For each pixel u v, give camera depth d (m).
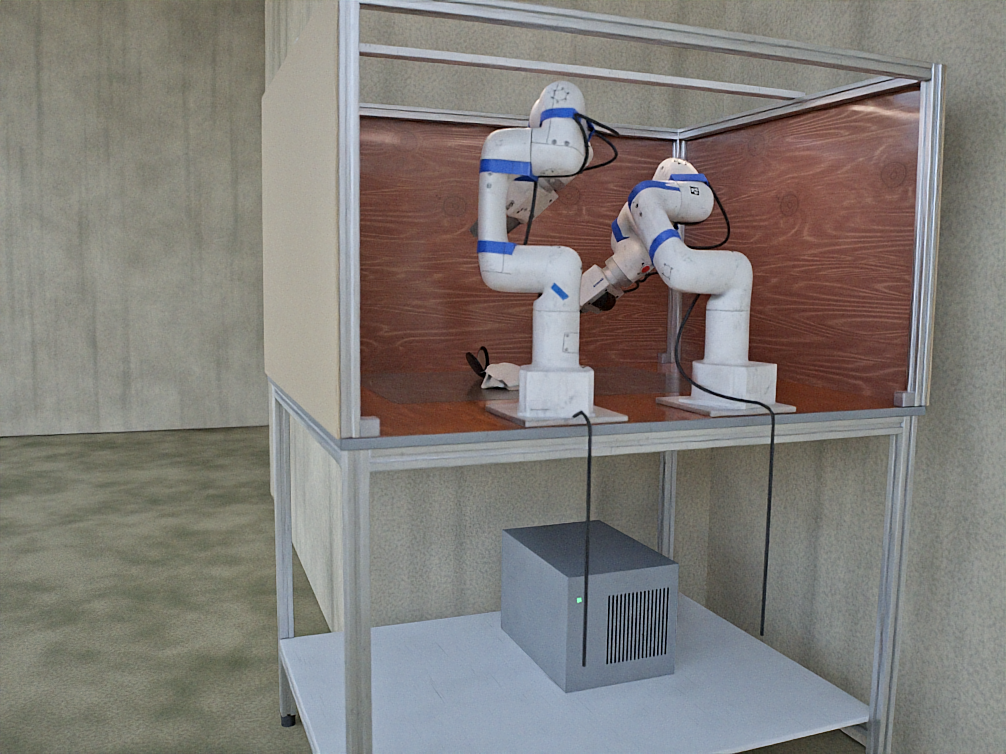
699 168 2.433
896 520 1.749
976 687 1.824
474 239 2.322
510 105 2.413
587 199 2.426
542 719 1.818
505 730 1.771
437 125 2.253
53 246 6.027
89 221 6.088
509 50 2.395
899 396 1.716
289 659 2.086
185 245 6.323
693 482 2.746
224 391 6.528
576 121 1.476
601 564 1.995
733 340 1.625
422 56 1.693
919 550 1.971
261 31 6.334
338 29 1.246
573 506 2.613
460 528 2.499
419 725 1.786
